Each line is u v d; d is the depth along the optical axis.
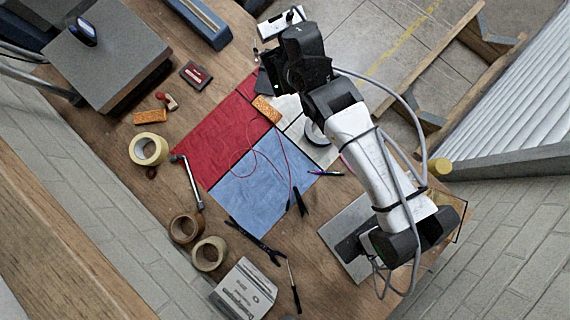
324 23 1.745
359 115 0.283
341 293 0.664
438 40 1.720
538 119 0.920
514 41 1.496
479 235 0.769
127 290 0.174
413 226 0.239
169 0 0.723
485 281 0.627
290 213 0.695
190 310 0.517
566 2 1.675
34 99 0.702
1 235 0.165
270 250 0.673
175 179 0.711
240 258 0.679
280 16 0.346
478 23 1.544
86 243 0.179
